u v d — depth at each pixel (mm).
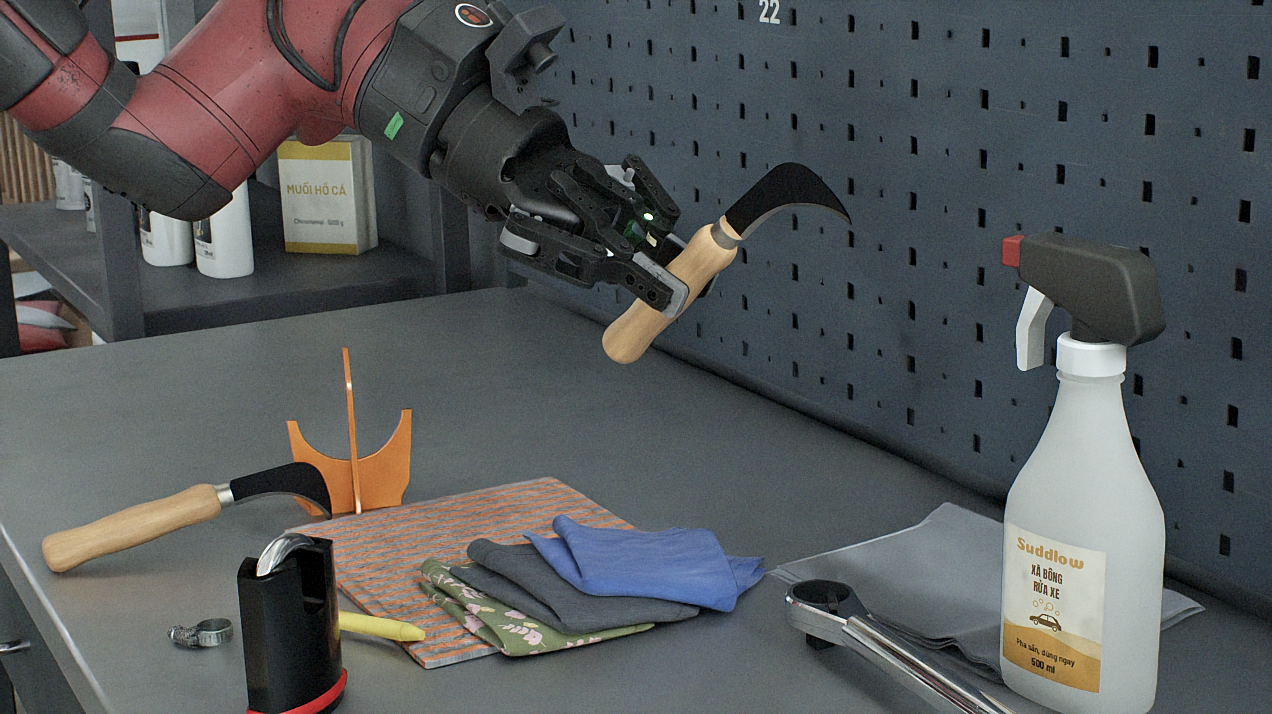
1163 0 1058
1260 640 1045
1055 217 1169
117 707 1005
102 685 1033
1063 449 938
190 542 1249
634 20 1625
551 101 1156
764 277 1495
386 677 1032
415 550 1209
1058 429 941
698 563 1134
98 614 1132
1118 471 928
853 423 1523
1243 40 1009
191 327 2021
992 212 1224
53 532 1276
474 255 2197
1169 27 1057
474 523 1256
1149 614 941
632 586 1078
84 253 2311
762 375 1521
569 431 1466
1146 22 1072
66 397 1604
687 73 1556
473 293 1944
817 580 1063
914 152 1393
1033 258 938
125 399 1593
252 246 2161
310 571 978
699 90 1542
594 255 1020
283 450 1440
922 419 1330
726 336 1564
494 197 1055
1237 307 1043
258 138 1092
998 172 1212
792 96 1418
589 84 1722
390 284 2121
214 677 1039
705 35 1520
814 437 1432
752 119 1474
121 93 1047
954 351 1284
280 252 2280
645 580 1084
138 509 1212
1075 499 932
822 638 1026
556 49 1773
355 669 1044
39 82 1028
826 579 1139
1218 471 1075
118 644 1087
